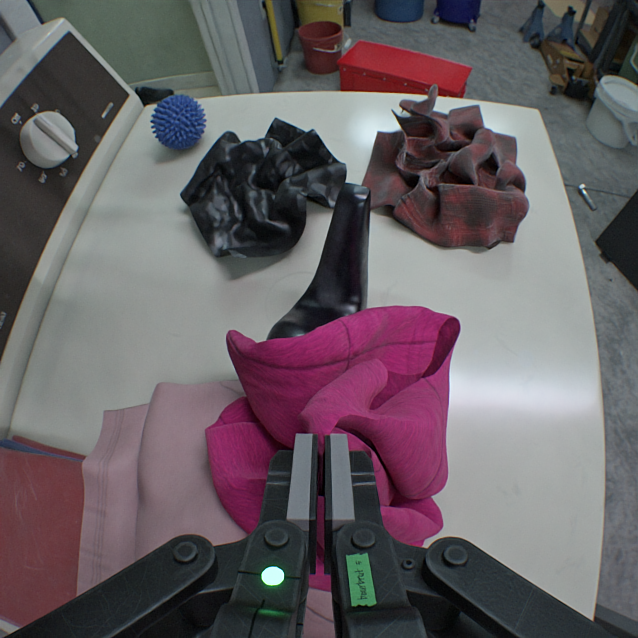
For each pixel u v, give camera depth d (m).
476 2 1.815
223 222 0.354
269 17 1.552
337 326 0.215
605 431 1.030
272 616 0.051
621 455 0.989
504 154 0.369
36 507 0.260
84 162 0.404
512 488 0.249
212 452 0.228
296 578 0.063
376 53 1.637
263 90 1.739
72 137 0.364
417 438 0.154
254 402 0.236
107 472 0.257
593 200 1.376
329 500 0.085
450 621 0.064
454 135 0.367
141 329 0.341
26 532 0.252
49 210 0.366
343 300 0.270
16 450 0.284
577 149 1.498
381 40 1.998
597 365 0.274
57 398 0.324
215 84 1.803
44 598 0.229
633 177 1.403
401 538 0.179
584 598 0.204
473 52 1.876
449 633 0.064
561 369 0.277
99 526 0.247
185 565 0.065
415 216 0.340
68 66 0.365
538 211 0.338
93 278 0.373
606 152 1.476
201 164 0.358
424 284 0.323
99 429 0.308
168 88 1.839
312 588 0.236
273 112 0.439
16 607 0.225
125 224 0.396
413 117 0.353
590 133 1.534
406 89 1.579
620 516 0.914
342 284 0.265
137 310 0.350
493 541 0.236
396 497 0.235
